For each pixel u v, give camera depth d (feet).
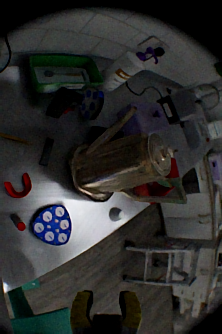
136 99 2.147
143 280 4.806
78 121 1.533
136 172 0.914
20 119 1.202
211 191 4.454
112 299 5.022
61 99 1.113
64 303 3.986
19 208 1.146
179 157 2.684
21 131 1.205
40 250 1.193
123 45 1.382
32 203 1.212
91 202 1.522
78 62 1.482
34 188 1.235
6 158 1.120
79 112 1.551
